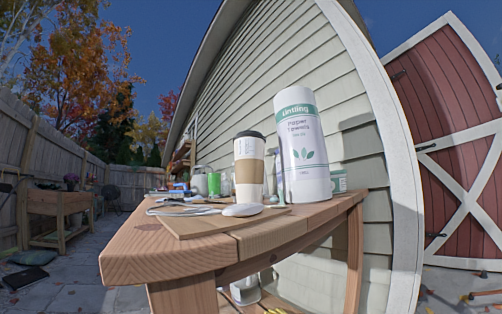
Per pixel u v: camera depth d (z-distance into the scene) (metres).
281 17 0.832
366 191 0.379
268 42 0.931
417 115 0.846
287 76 0.772
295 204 0.292
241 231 0.130
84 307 0.406
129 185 4.726
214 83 1.790
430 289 0.386
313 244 0.542
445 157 0.629
